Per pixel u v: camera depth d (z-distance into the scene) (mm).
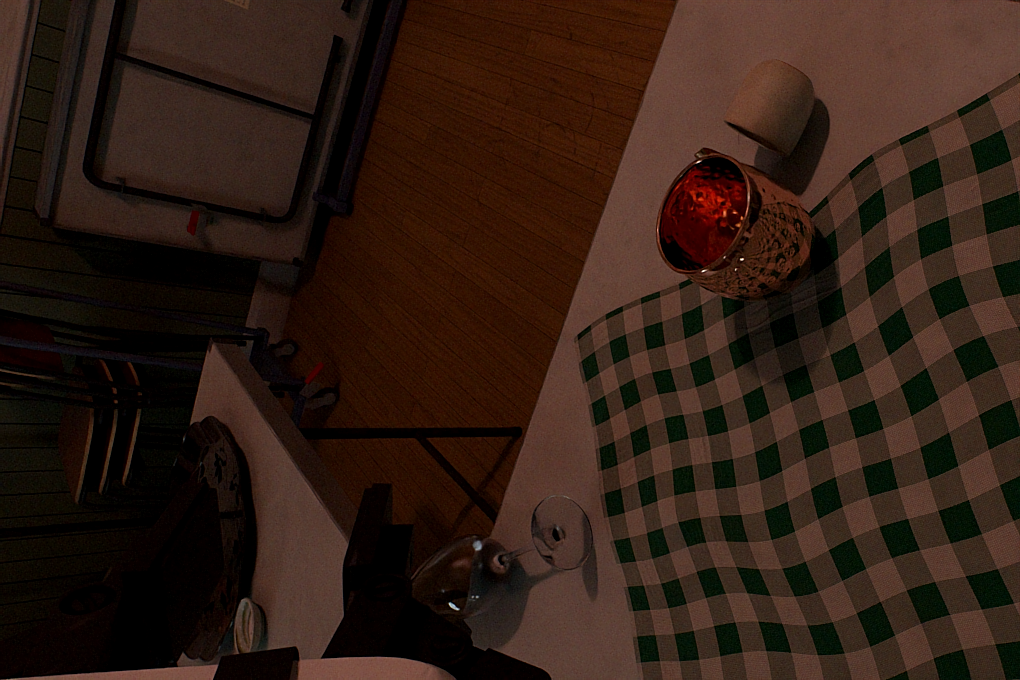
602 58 1861
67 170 2150
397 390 2370
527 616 729
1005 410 455
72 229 2199
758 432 571
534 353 1938
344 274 2677
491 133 2147
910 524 488
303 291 2895
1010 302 459
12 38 2091
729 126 565
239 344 2716
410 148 2442
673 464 622
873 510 506
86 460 2154
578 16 1936
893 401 503
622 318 674
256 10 2326
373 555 179
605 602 662
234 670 135
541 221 1963
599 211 1821
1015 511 447
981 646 453
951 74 495
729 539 580
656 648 618
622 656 644
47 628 144
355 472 2509
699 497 602
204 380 1382
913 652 480
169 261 2609
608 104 1832
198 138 2356
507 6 2150
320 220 2846
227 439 1228
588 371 697
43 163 2176
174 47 2215
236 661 137
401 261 2419
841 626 513
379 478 2402
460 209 2218
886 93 525
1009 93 468
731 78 617
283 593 1090
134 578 160
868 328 519
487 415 2049
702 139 632
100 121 2130
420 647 165
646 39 1765
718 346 602
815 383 542
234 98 2382
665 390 635
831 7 560
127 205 2292
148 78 2200
